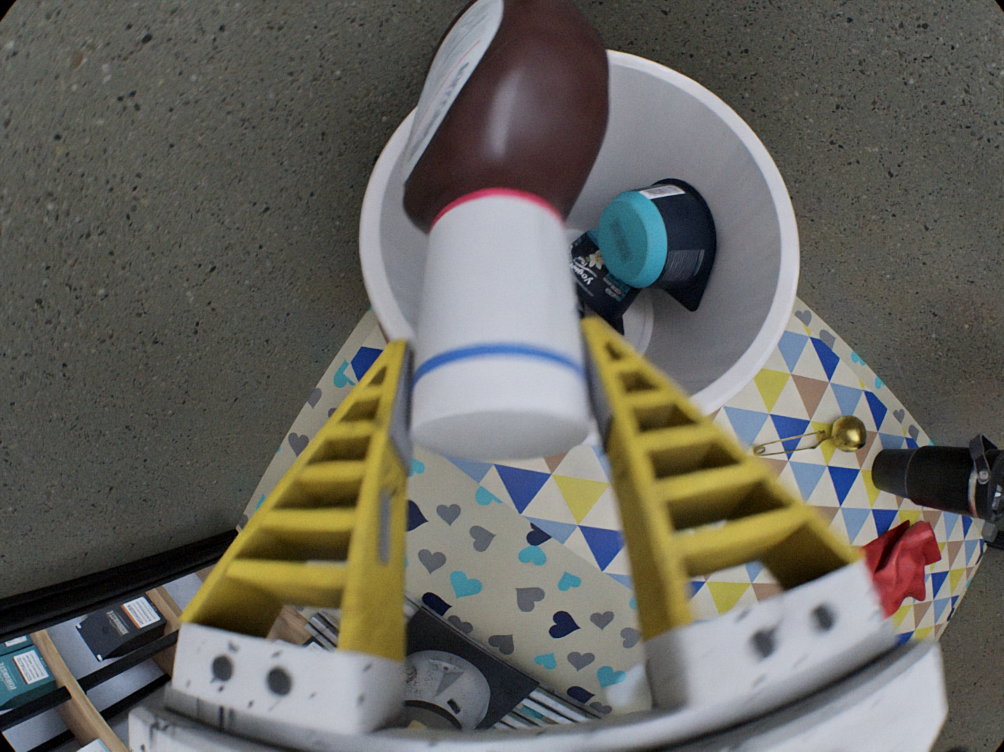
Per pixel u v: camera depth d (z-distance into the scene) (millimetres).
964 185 142
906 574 344
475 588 455
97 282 160
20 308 112
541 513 455
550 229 96
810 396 429
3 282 95
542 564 449
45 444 159
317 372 482
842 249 314
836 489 412
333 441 76
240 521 497
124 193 148
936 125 131
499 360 74
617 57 221
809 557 52
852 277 331
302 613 474
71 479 191
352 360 496
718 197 265
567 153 107
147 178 157
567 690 428
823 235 322
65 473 184
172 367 260
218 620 51
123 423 231
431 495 471
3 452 122
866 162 212
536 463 461
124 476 252
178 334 250
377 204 228
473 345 76
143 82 115
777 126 256
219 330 291
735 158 225
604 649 430
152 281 202
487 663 409
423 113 134
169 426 286
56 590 183
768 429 433
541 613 443
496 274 83
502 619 447
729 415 441
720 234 281
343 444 77
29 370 131
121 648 538
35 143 79
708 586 423
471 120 99
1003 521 301
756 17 176
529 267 86
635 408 74
